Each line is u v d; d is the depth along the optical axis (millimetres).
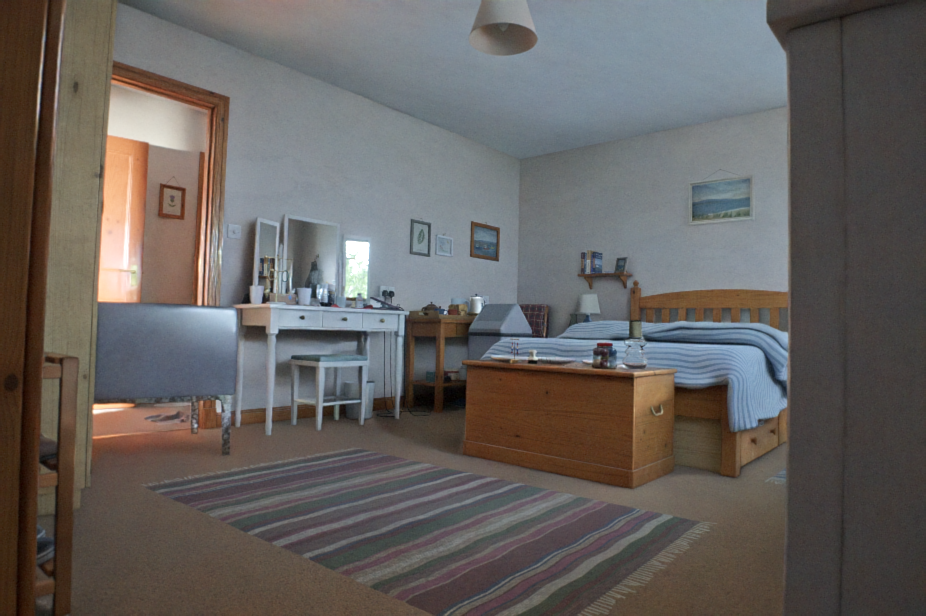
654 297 4987
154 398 2674
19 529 384
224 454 2859
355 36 3565
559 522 1977
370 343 4561
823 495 504
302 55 3832
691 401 2827
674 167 5002
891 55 487
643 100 4437
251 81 3812
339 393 4072
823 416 507
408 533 1836
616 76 4033
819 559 503
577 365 2849
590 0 3104
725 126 4738
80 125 1966
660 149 5091
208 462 2702
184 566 1533
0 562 370
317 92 4201
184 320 2743
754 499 2310
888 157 486
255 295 3574
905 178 478
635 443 2467
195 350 2768
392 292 4661
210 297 3590
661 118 4798
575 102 4520
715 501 2275
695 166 4885
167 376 2695
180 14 3328
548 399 2729
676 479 2615
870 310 491
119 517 1896
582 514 2073
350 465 2721
